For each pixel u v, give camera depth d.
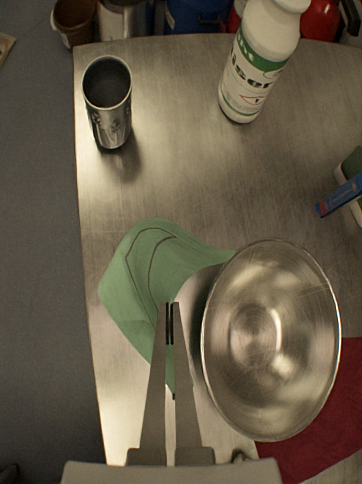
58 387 1.208
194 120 0.478
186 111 0.479
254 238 0.459
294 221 0.473
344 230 0.484
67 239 1.311
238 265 0.403
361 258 0.480
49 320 1.247
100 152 0.450
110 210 0.438
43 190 1.330
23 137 1.357
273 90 0.508
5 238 1.274
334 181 0.496
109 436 0.389
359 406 0.436
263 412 0.388
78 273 1.295
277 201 0.474
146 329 0.399
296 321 0.430
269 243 0.386
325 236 0.477
